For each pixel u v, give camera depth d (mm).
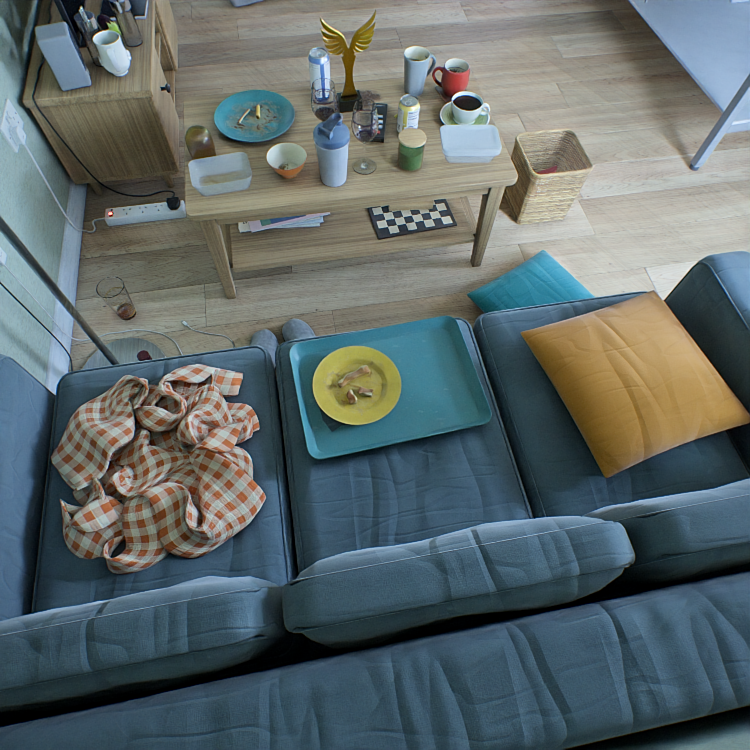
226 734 631
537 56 2633
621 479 1146
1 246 1482
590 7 2859
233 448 1117
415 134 1537
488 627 722
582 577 720
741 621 703
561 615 724
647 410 1102
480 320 1349
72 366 1740
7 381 1085
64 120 1779
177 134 2084
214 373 1226
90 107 1757
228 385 1214
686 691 664
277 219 1847
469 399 1219
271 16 2749
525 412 1215
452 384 1237
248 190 1549
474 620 1021
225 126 1661
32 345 1568
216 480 1099
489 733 638
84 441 1116
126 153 1927
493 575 700
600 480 1144
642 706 655
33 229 1679
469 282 1948
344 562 731
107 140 1870
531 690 660
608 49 2675
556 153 2067
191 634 659
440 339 1295
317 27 2711
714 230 2100
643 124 2401
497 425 1205
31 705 784
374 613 679
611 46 2689
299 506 1111
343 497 1116
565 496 1124
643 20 2810
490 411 1177
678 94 2512
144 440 1116
